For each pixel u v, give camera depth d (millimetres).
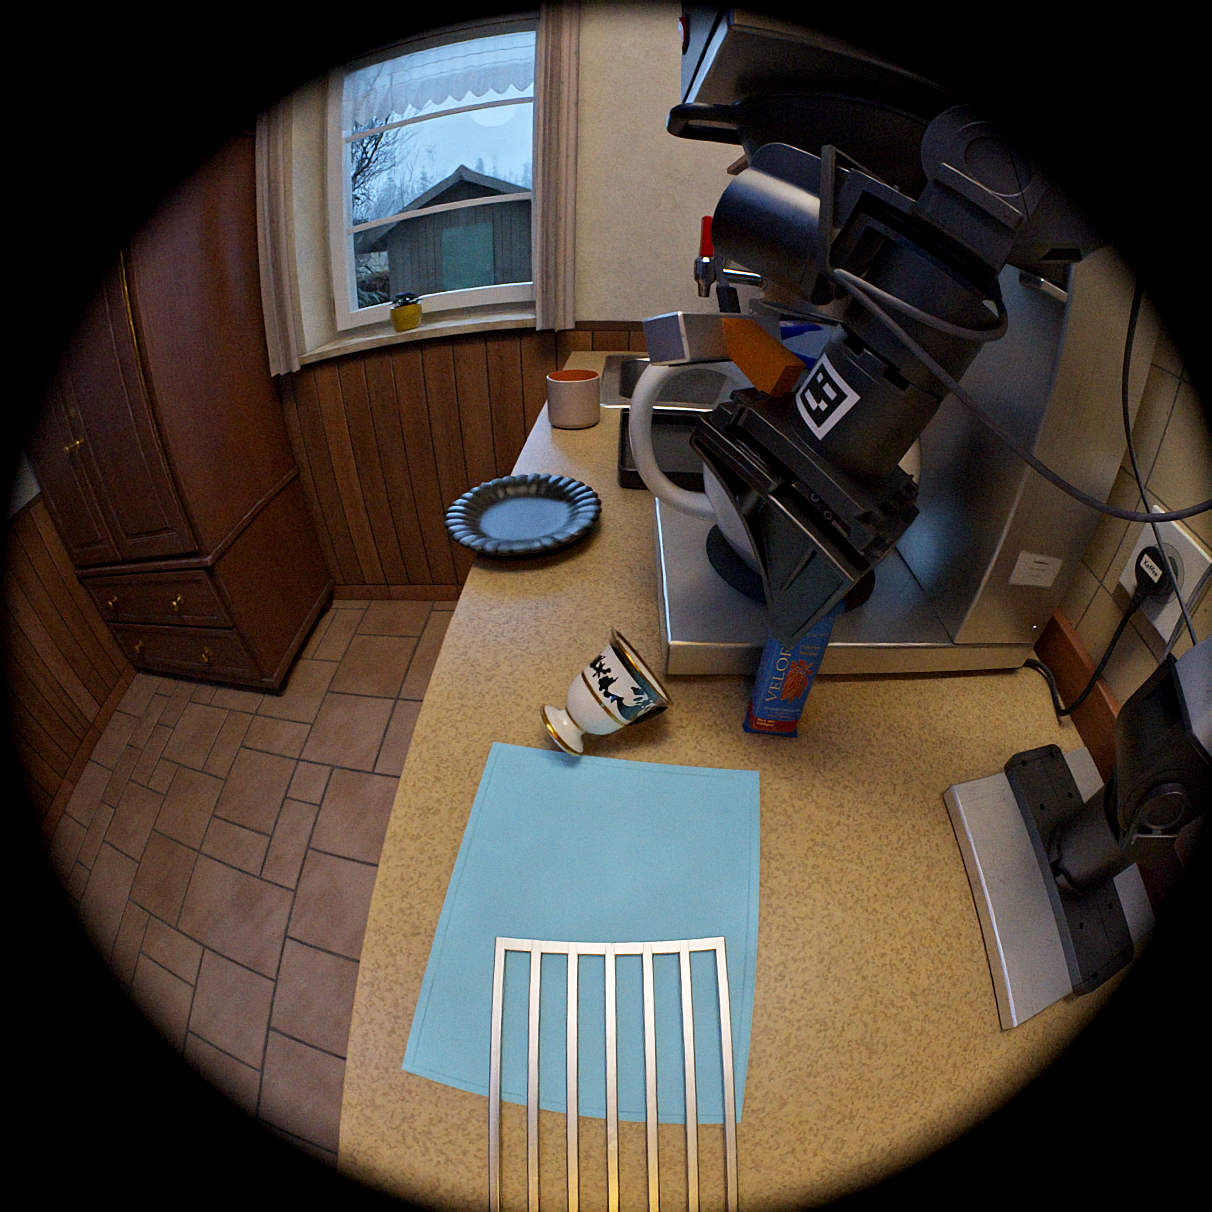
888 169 154
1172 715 129
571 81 628
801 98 136
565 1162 123
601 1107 149
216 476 1010
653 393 305
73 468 752
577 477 605
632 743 326
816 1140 123
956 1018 161
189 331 740
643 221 980
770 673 291
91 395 623
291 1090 527
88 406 640
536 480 548
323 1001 743
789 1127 132
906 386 156
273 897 923
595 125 775
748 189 141
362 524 1601
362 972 195
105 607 1143
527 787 297
